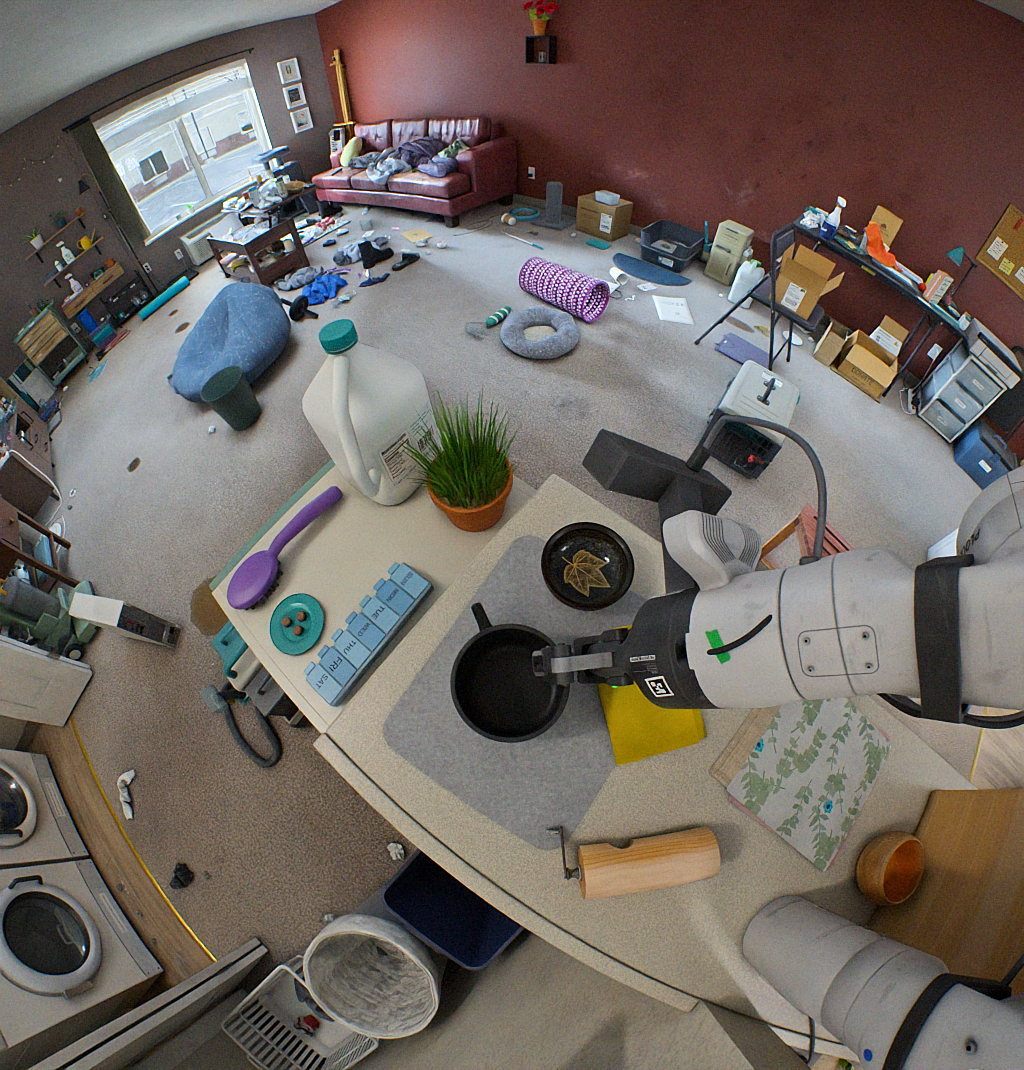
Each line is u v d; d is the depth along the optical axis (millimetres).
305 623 502
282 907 903
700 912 282
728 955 256
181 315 2411
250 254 2054
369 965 753
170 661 1246
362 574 538
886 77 660
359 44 1855
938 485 1650
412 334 2015
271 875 950
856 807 309
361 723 364
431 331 2022
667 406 1776
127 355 2247
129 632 1059
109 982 430
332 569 541
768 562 1350
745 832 315
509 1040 373
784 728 354
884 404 1908
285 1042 574
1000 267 979
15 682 781
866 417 1836
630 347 1964
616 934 277
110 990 407
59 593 1124
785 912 249
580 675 282
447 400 1779
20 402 1467
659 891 295
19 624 892
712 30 986
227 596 488
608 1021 295
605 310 2119
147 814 974
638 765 349
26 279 1387
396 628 507
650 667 213
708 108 1498
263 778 1095
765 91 1189
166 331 2321
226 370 1593
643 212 2469
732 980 242
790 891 281
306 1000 721
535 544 445
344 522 573
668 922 280
